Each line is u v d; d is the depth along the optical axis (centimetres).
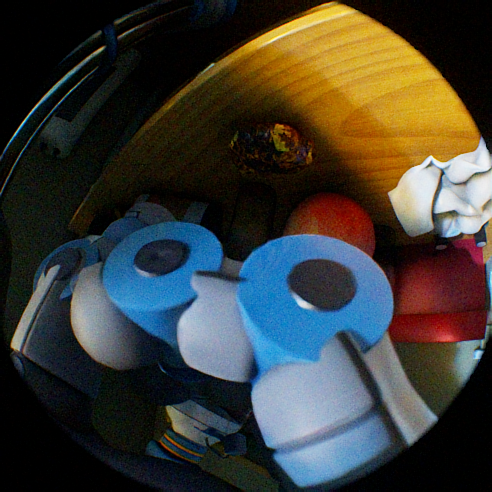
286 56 9.3
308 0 38.2
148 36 30.7
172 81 84.8
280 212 27.5
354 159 15.9
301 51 8.7
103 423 64.4
